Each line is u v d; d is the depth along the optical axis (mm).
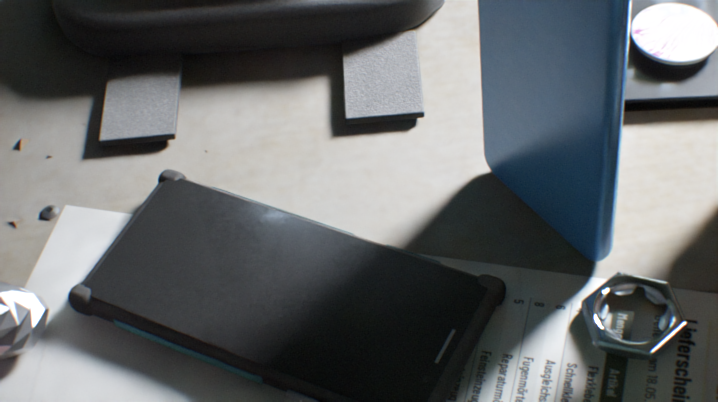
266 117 572
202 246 510
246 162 555
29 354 495
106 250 516
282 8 582
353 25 586
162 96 579
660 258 501
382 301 484
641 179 529
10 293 486
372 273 493
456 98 570
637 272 497
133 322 490
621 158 538
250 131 567
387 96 566
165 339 485
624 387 462
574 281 497
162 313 489
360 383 460
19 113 589
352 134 561
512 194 530
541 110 471
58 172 561
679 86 553
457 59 587
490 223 520
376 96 567
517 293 495
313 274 495
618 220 516
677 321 471
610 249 493
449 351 466
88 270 521
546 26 438
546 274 500
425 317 477
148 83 585
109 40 592
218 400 474
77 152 568
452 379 461
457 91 573
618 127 440
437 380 458
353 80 575
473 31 599
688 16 572
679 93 550
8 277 522
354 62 583
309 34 590
